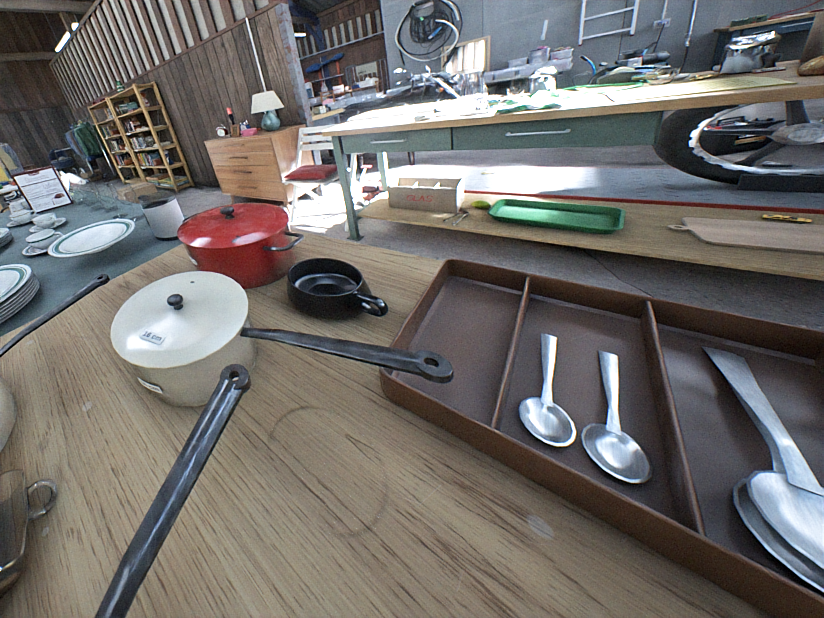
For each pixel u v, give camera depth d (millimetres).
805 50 841
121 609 136
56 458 274
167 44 3006
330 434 248
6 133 7185
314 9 8362
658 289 988
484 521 184
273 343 354
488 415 236
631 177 1475
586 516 178
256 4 2137
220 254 446
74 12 4558
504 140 1040
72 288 638
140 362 278
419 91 3551
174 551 199
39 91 7562
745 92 680
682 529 147
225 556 192
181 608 175
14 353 432
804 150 1662
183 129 3511
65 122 7995
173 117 3546
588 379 246
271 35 2130
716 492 175
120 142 4593
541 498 189
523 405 234
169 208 757
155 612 176
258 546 194
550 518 180
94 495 240
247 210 548
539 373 258
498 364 273
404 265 448
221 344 279
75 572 199
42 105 7607
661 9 3341
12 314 552
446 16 4638
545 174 1713
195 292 367
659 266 1080
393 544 183
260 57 2282
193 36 2694
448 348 299
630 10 3482
